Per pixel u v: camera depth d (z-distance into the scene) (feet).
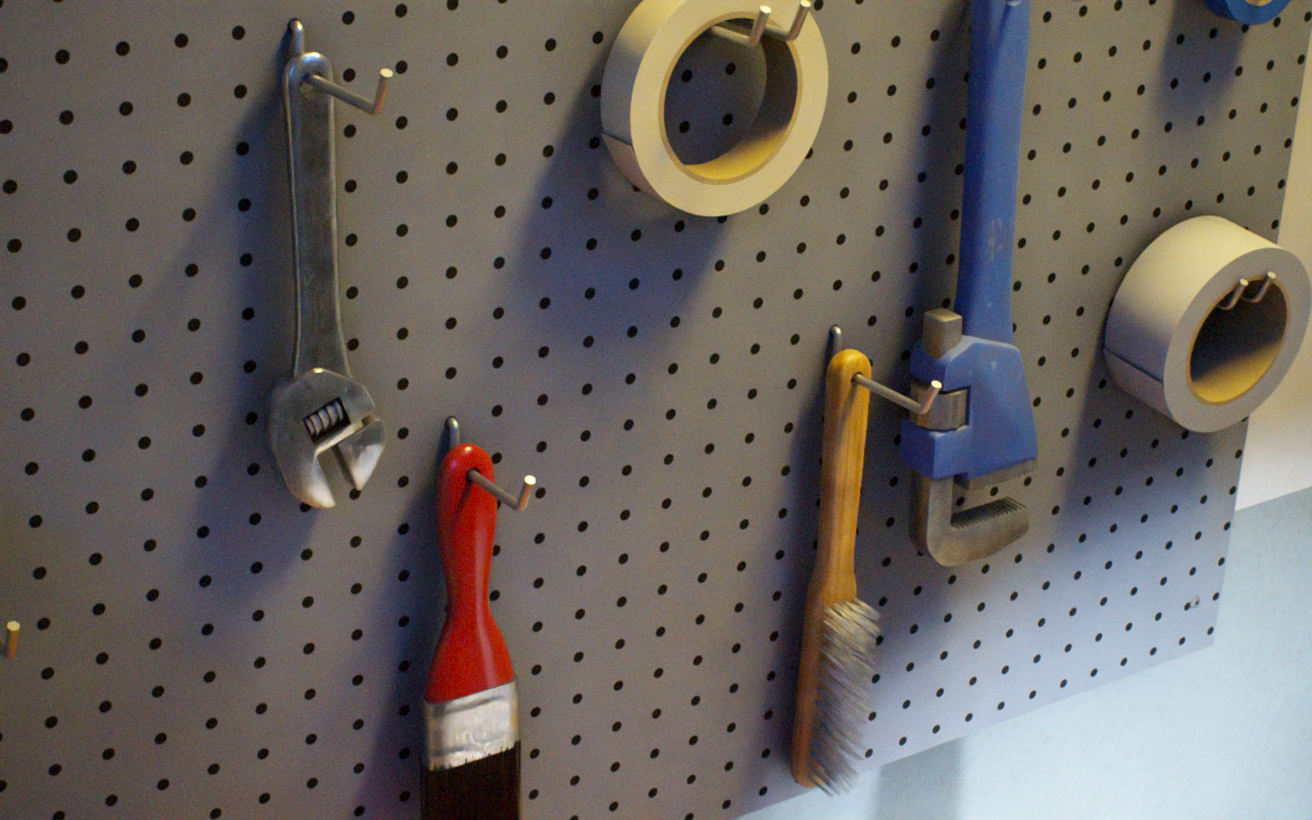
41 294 3.224
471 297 3.626
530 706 4.010
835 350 4.076
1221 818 5.449
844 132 3.924
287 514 3.585
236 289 3.391
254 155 3.327
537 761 4.066
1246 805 5.487
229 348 3.421
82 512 3.386
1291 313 4.490
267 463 3.531
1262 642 5.279
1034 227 4.261
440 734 3.796
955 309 4.120
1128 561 4.773
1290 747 5.499
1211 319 4.636
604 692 4.094
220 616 3.586
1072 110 4.204
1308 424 5.074
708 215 3.657
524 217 3.626
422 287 3.569
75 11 3.101
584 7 3.544
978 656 4.621
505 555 3.855
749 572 4.183
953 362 4.073
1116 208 4.364
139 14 3.153
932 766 4.794
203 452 3.462
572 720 4.076
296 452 3.451
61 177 3.177
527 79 3.535
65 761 3.527
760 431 4.070
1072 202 4.292
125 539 3.443
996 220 4.045
